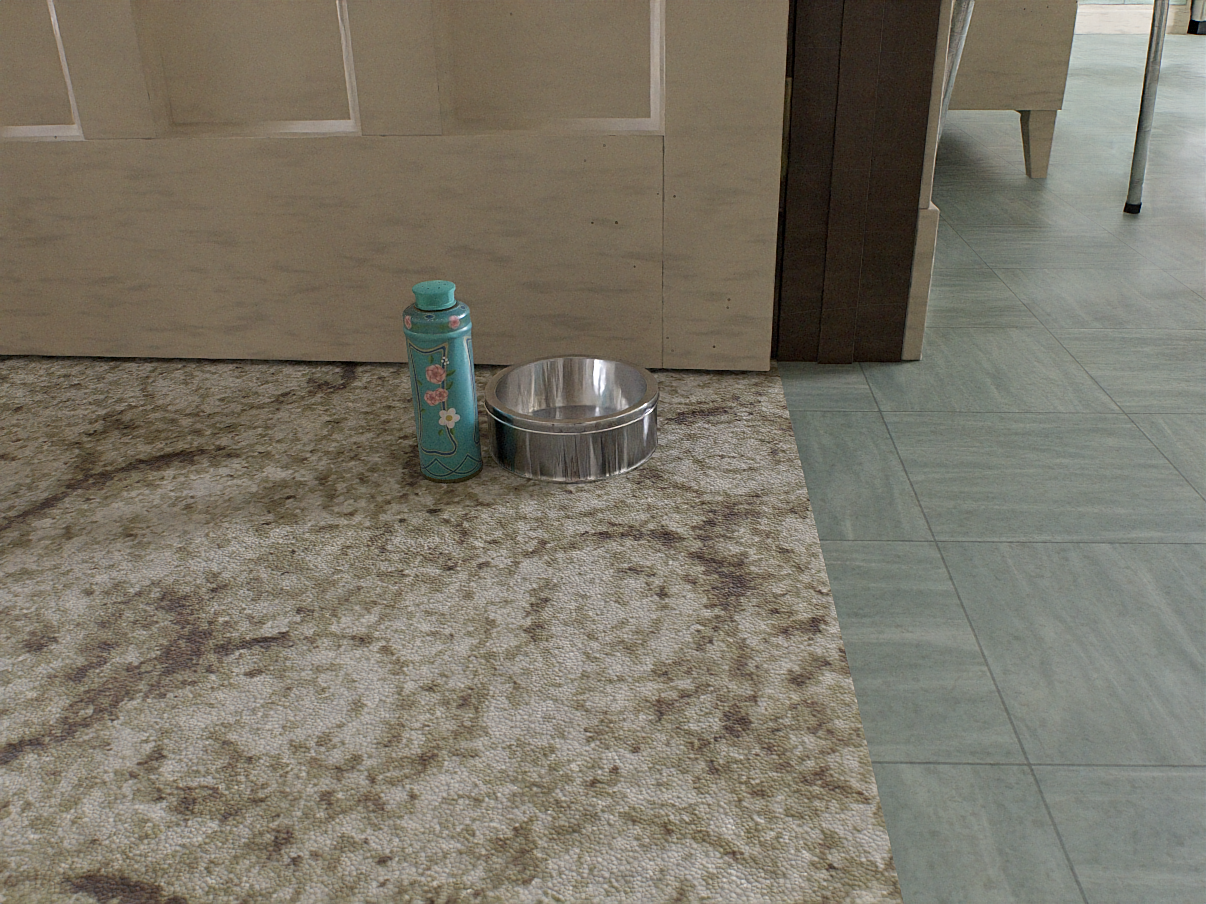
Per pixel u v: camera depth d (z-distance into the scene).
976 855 0.495
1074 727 0.573
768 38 0.882
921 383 1.011
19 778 0.552
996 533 0.759
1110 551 0.734
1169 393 0.980
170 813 0.529
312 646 0.654
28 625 0.678
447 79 0.934
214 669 0.635
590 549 0.751
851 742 0.568
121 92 0.964
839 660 0.632
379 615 0.683
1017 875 0.484
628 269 0.992
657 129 0.931
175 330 1.075
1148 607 0.672
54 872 0.494
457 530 0.779
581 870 0.493
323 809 0.531
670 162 0.940
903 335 1.047
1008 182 1.801
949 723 0.579
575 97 0.935
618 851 0.503
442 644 0.654
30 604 0.700
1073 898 0.471
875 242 1.004
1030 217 1.582
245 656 0.646
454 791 0.541
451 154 0.959
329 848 0.507
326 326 1.054
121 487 0.850
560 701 0.603
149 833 0.517
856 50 0.917
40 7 0.947
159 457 0.898
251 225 1.012
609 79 0.924
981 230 1.517
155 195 1.008
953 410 0.954
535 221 0.980
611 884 0.485
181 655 0.648
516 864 0.497
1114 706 0.588
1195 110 2.511
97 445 0.923
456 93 0.944
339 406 0.988
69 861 0.501
